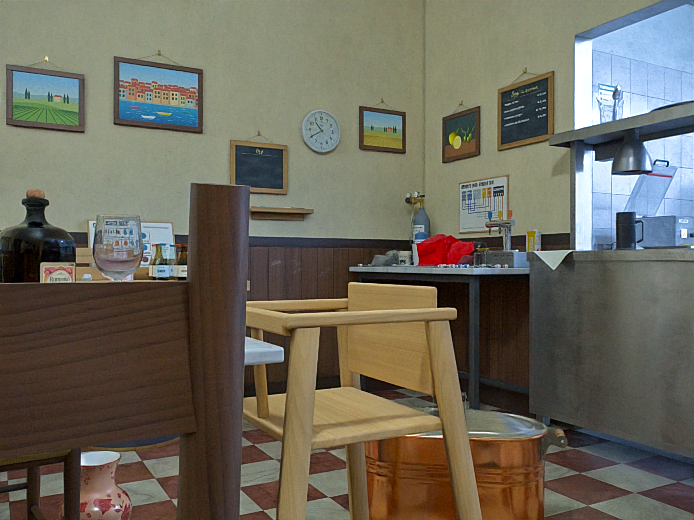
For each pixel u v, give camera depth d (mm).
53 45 3228
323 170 3974
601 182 4555
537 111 3426
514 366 3592
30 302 260
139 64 3416
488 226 3381
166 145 3503
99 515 1669
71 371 268
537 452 1860
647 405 2493
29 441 260
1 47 3116
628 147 2842
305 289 3916
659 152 4872
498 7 3711
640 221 2651
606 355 2660
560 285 2877
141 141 3438
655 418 2463
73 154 3273
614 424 2626
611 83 4606
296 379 996
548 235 3373
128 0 3406
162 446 2919
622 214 2666
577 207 3135
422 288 1185
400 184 4255
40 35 3199
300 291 3899
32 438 261
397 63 4243
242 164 3704
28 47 3173
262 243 3777
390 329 1279
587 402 2745
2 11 3117
